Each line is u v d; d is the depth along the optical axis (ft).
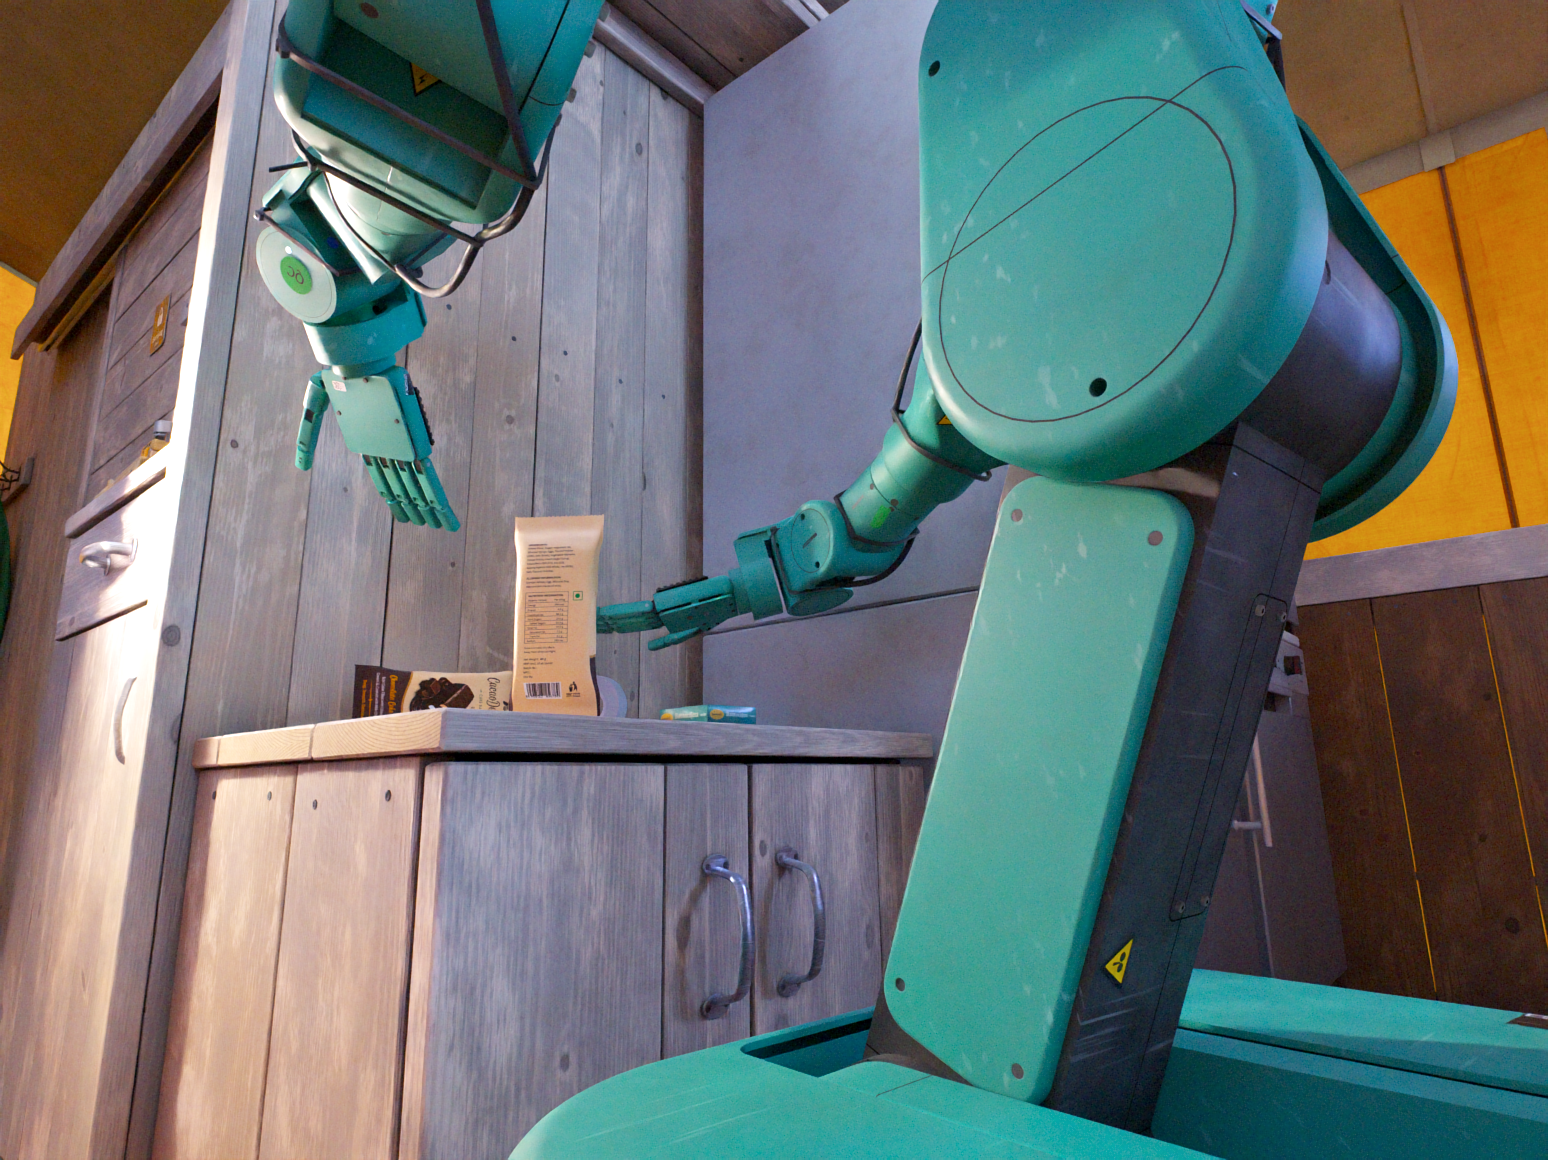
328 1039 2.042
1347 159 7.389
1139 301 1.051
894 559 3.045
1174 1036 1.405
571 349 4.318
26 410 11.080
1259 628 1.303
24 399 11.298
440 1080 1.804
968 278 1.254
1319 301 1.107
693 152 5.272
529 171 1.566
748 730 2.626
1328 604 6.786
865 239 4.194
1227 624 1.235
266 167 3.321
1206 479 1.167
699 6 4.810
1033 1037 1.216
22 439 10.942
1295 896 5.169
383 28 1.405
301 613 3.166
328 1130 1.978
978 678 1.363
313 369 3.337
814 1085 1.265
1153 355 1.028
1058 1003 1.197
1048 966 1.214
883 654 3.758
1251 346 0.980
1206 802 1.305
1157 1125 1.440
